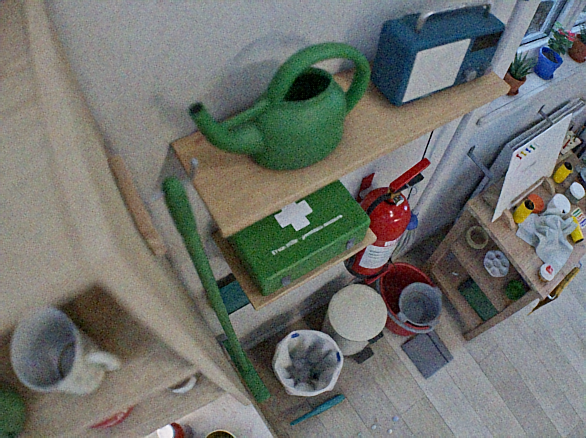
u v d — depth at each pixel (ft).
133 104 1.695
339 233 2.691
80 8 1.183
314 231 2.692
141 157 1.985
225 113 2.093
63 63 1.027
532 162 4.527
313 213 2.757
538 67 4.702
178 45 1.587
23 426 1.212
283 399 6.039
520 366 6.309
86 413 1.270
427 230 7.144
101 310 1.471
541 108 5.447
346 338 5.397
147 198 1.369
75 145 0.668
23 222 0.589
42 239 0.576
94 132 1.282
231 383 2.014
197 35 1.601
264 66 1.975
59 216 0.597
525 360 6.360
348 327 5.401
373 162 3.600
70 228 0.592
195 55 1.683
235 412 3.276
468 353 6.445
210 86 1.883
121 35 1.385
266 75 2.035
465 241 5.826
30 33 0.857
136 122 1.788
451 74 2.139
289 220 2.723
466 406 5.994
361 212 2.774
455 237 5.641
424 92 2.158
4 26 0.883
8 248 0.564
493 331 6.635
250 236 2.657
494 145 5.469
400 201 3.461
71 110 0.783
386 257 4.177
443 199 6.088
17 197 0.612
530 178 4.800
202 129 1.566
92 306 1.476
